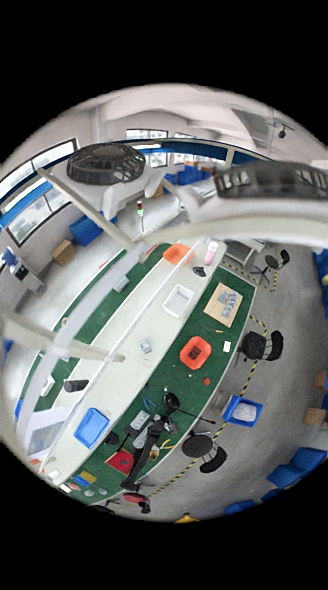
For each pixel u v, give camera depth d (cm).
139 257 36.8
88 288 134.9
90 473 39.6
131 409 86.7
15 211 23.5
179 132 245.6
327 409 83.7
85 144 108.3
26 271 158.1
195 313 126.2
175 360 107.1
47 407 72.1
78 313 25.8
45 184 29.8
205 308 126.7
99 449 62.2
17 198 17.3
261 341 136.3
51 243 220.3
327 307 205.9
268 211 14.5
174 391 95.6
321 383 122.5
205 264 108.7
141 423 76.9
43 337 19.3
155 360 75.8
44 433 19.1
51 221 188.5
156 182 40.3
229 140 372.6
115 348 53.4
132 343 79.6
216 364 105.9
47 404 73.8
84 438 46.3
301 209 10.4
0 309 9.3
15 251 138.1
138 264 150.3
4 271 126.8
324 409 92.6
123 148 26.8
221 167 628.3
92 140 110.2
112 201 31.5
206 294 135.5
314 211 8.8
